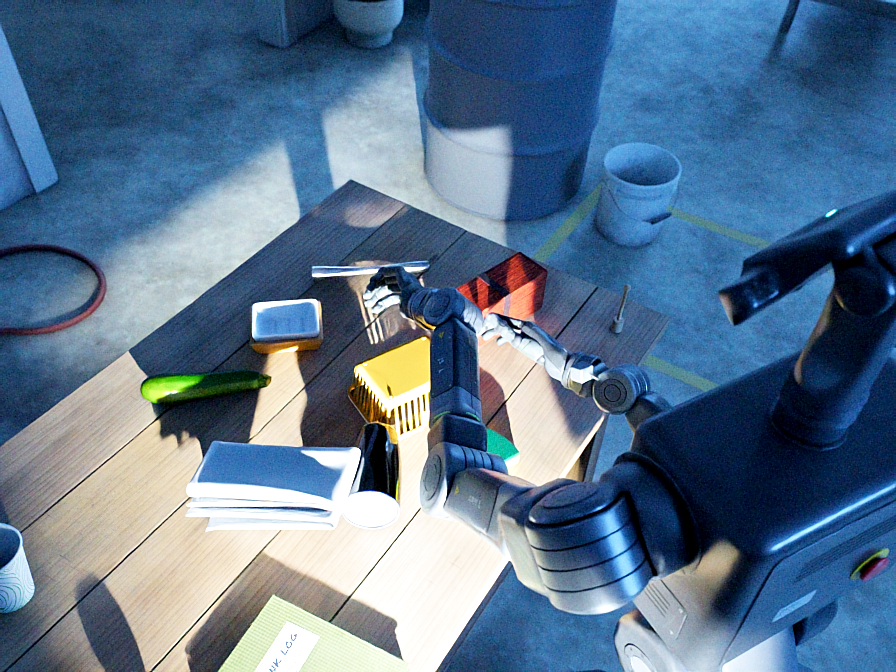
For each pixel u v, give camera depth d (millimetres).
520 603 2206
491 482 987
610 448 2549
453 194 3266
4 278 2921
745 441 833
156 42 3979
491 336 1461
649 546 816
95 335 2768
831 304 750
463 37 2834
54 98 3636
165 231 3121
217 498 1311
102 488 1366
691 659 909
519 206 3216
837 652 2169
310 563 1290
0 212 3143
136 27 4054
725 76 3996
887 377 896
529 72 2840
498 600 2209
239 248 3079
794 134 3697
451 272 1740
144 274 2966
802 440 831
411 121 3671
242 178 3352
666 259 3136
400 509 1301
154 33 4030
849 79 3995
